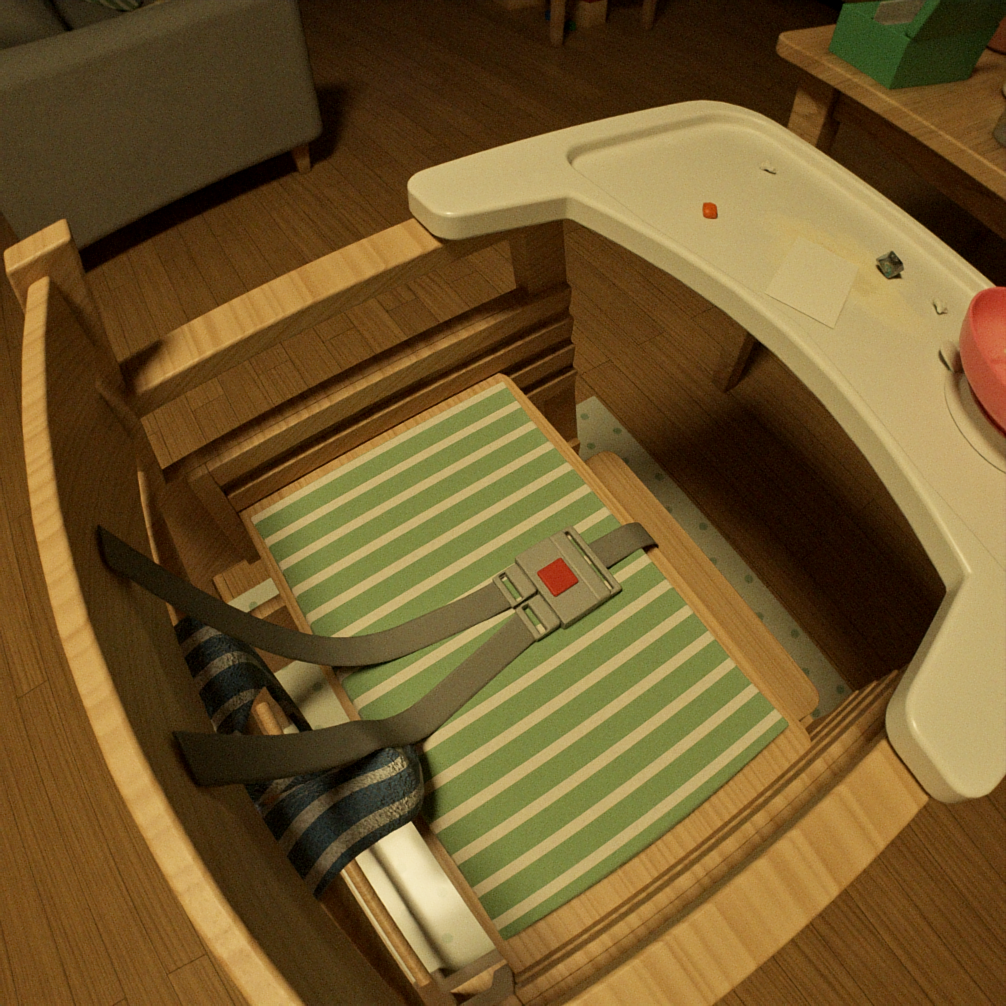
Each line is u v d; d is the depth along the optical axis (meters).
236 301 0.414
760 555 1.109
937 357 0.386
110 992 0.758
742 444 1.219
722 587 0.777
